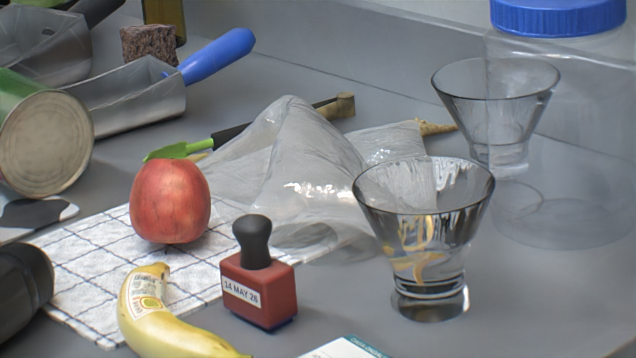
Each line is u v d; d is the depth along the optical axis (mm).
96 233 1209
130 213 1150
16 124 1265
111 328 1050
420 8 1454
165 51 1559
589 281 1065
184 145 1354
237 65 1617
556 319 1016
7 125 1259
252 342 1022
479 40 1370
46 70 1520
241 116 1460
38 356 1029
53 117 1289
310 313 1055
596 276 1072
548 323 1012
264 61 1622
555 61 1303
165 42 1558
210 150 1379
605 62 1261
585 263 1093
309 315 1052
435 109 1432
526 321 1017
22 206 1280
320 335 1023
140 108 1427
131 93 1507
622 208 1179
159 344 976
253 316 1035
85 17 1623
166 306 1075
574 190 1220
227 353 973
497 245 1134
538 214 1182
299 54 1591
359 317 1043
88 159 1317
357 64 1519
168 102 1443
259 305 1024
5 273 1037
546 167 1272
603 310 1022
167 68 1473
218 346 973
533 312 1028
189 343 971
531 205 1199
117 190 1305
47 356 1028
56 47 1527
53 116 1289
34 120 1277
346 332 1024
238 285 1039
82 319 1066
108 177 1336
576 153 1296
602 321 1008
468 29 1383
